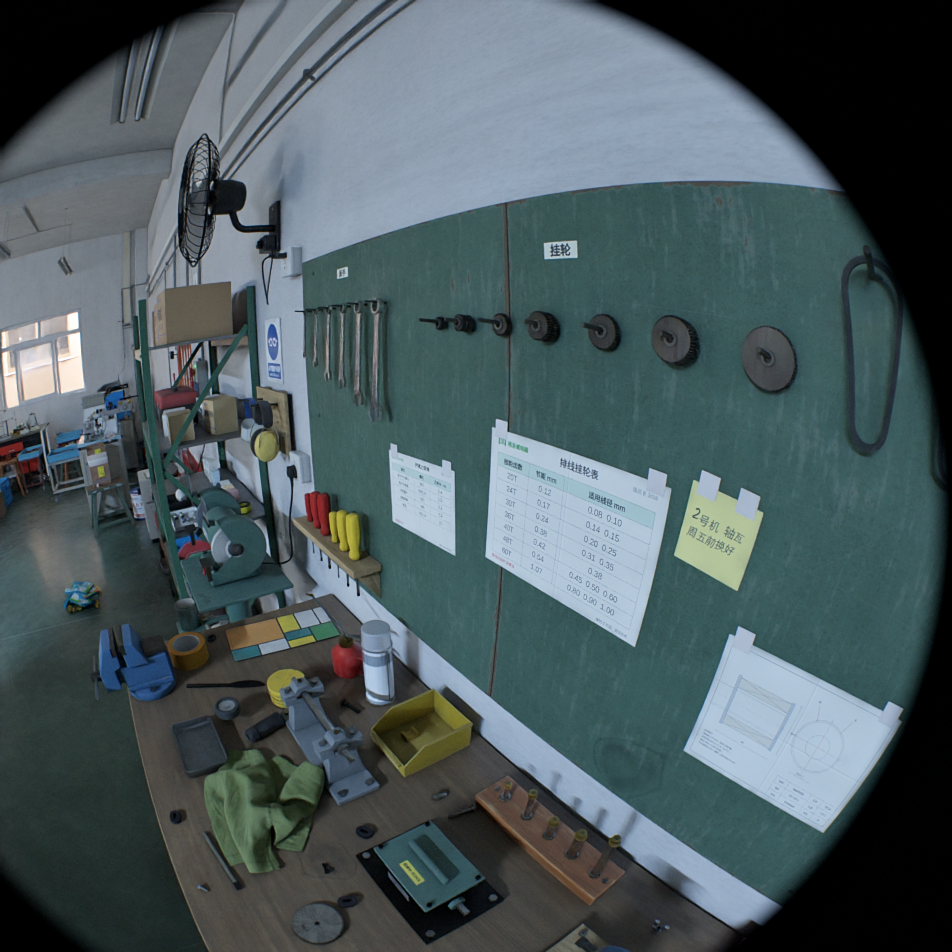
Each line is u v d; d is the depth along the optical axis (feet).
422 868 2.014
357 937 1.772
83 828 4.322
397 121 2.442
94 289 21.135
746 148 0.948
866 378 0.846
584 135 1.487
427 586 3.222
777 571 1.255
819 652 1.115
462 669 3.072
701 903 1.606
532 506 2.240
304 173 3.699
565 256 1.710
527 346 2.034
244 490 7.409
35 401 21.301
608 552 1.904
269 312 5.099
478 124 1.934
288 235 4.257
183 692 3.586
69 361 25.770
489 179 2.024
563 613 2.205
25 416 21.029
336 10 2.394
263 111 4.310
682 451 1.517
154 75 4.114
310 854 2.295
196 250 4.239
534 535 2.268
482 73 1.752
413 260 2.555
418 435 2.927
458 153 2.128
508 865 2.191
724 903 1.466
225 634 4.387
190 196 3.844
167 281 13.577
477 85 1.818
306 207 3.799
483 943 1.711
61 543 12.684
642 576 1.772
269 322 5.105
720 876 1.525
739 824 1.381
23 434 18.176
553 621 2.273
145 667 3.435
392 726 3.275
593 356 1.752
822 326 0.934
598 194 1.470
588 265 1.635
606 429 1.790
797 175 0.836
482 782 2.815
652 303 1.456
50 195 9.969
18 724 5.775
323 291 3.600
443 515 2.880
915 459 0.740
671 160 1.228
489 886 2.041
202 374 8.798
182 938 3.221
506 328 2.056
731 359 1.259
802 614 1.176
